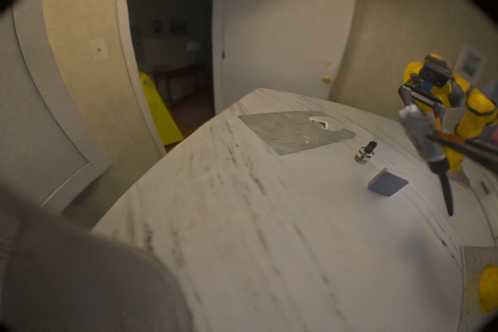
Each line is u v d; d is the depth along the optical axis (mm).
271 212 288
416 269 174
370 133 551
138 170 877
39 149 234
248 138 459
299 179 350
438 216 261
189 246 232
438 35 346
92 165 409
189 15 1635
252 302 167
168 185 322
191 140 443
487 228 187
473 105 213
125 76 530
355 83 1043
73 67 306
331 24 645
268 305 163
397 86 885
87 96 426
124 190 814
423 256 191
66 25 165
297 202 305
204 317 144
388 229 252
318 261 216
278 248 236
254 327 135
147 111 754
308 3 550
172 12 1359
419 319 86
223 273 202
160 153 1000
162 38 1619
